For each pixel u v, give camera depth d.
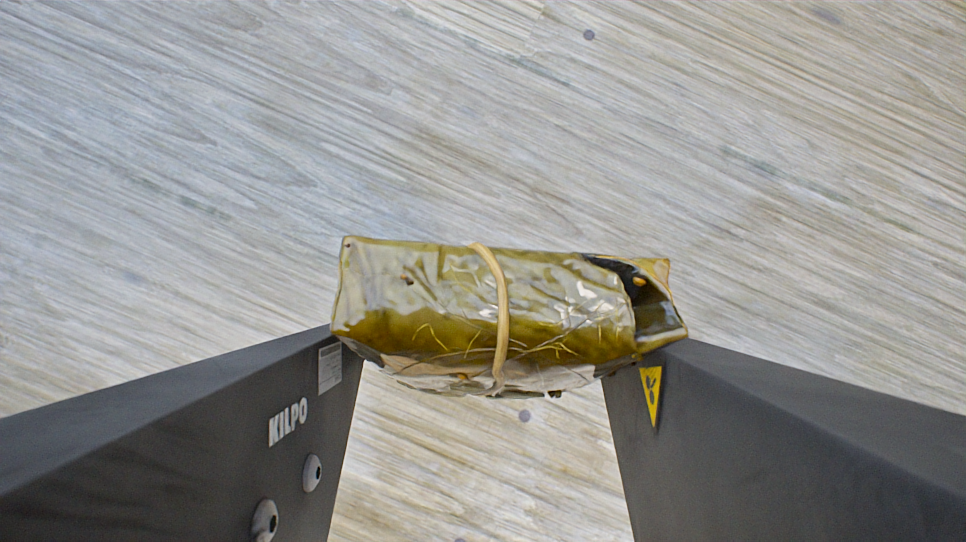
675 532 0.072
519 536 0.191
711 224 0.211
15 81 0.197
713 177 0.214
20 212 0.191
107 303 0.190
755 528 0.051
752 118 0.218
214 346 0.191
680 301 0.207
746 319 0.208
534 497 0.193
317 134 0.203
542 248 0.205
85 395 0.053
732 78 0.220
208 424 0.052
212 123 0.201
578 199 0.208
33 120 0.195
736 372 0.062
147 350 0.189
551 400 0.198
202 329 0.191
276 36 0.207
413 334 0.074
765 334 0.208
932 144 0.224
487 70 0.212
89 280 0.190
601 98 0.214
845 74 0.224
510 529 0.191
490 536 0.190
